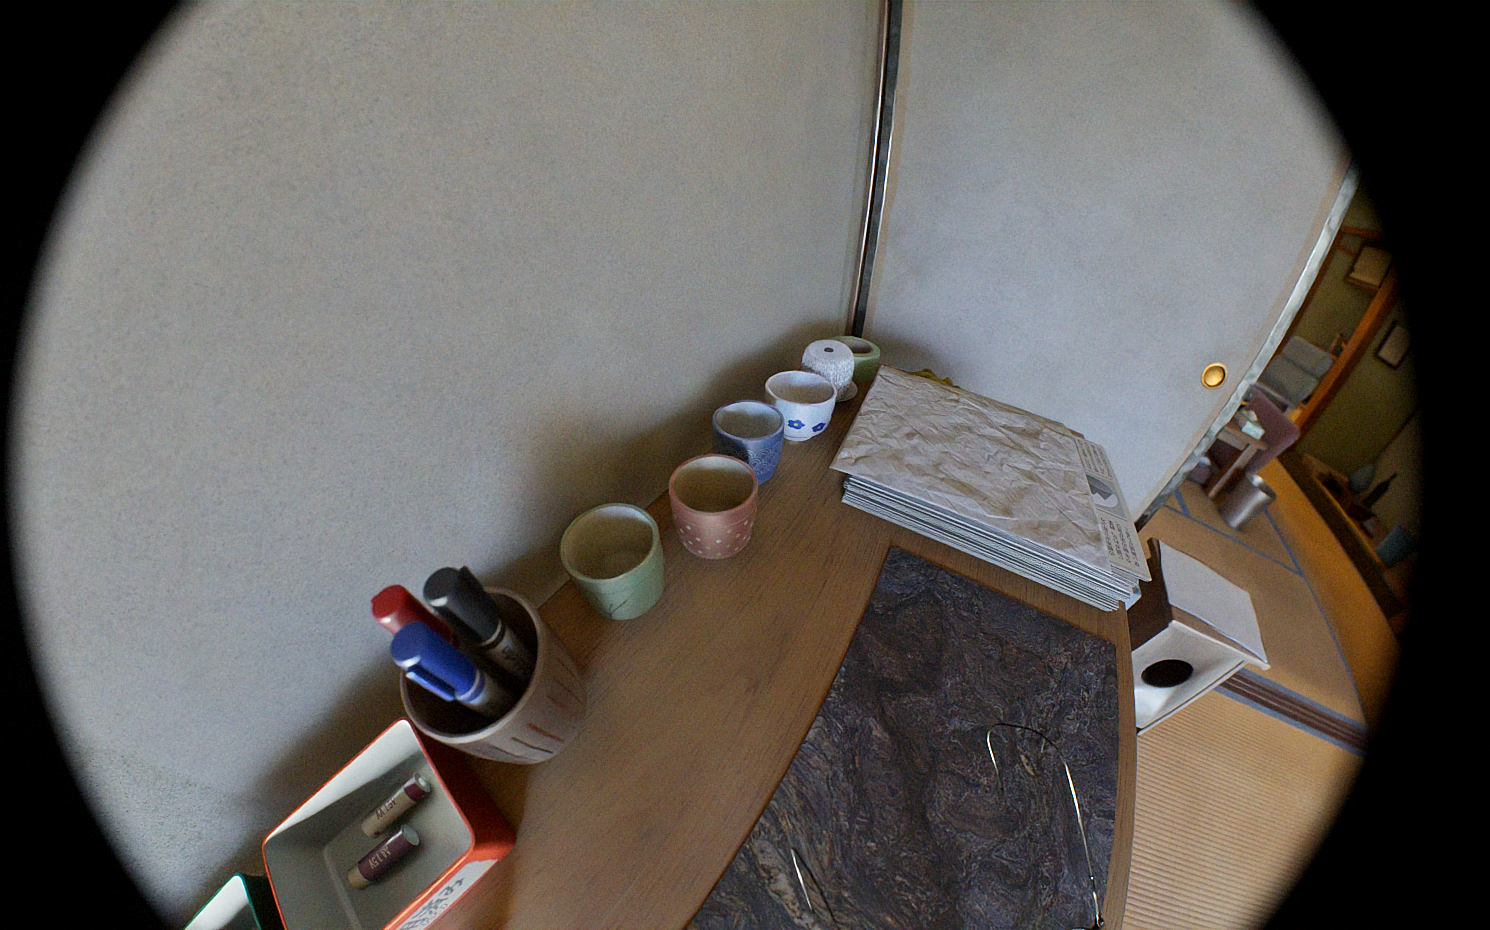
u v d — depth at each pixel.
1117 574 0.222
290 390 0.128
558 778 0.188
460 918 0.116
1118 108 0.330
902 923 0.119
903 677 0.231
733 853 0.159
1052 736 0.180
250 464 0.118
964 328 0.766
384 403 0.175
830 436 0.451
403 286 0.160
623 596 0.233
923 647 0.247
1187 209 0.341
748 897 0.139
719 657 0.254
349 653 0.188
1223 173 0.263
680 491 0.312
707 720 0.220
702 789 0.187
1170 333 0.469
